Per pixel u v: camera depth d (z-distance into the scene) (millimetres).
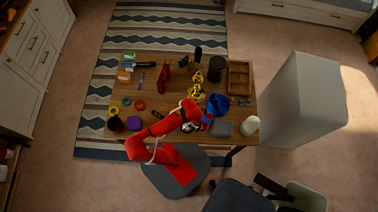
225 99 1319
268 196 1404
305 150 2003
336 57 2582
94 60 2253
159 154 1039
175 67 1408
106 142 1881
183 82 1365
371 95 2375
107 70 2204
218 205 1323
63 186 1673
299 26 2756
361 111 2257
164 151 1105
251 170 1886
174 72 1391
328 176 1902
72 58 2244
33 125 1788
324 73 1343
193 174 1539
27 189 1618
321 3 2437
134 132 1200
